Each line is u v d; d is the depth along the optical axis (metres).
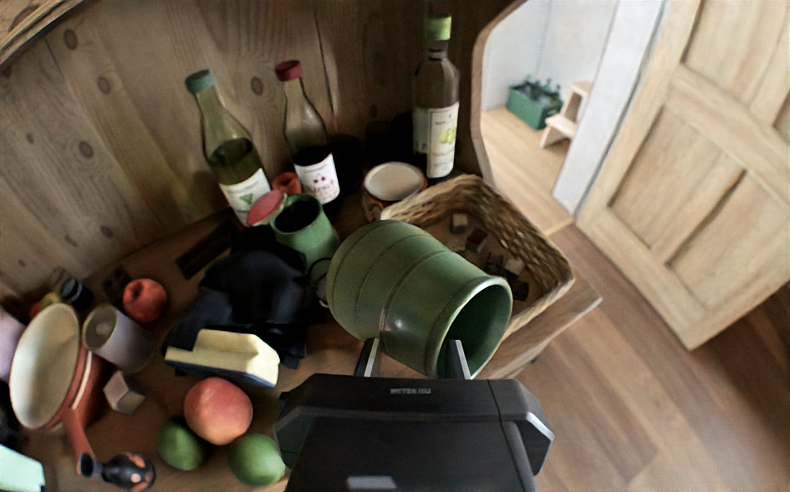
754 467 0.801
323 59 0.479
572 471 0.980
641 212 1.253
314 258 0.449
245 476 0.282
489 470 0.092
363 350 0.184
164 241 0.550
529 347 0.417
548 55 2.128
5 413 0.277
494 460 0.095
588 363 1.224
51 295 0.405
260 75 0.447
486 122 2.274
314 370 0.408
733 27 0.565
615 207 1.382
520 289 0.435
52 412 0.330
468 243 0.495
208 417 0.296
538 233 0.434
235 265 0.414
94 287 0.489
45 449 0.294
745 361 1.120
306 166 0.455
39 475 0.254
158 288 0.440
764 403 0.968
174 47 0.348
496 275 0.450
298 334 0.416
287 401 0.134
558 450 1.033
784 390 0.970
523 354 0.414
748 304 0.860
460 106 0.536
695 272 1.082
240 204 0.449
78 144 0.349
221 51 0.389
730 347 1.178
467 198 0.532
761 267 0.782
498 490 0.084
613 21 0.987
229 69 0.415
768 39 0.470
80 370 0.318
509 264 0.456
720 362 1.144
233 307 0.412
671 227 1.121
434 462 0.096
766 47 0.492
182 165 0.483
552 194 1.799
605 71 1.141
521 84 2.351
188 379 0.396
